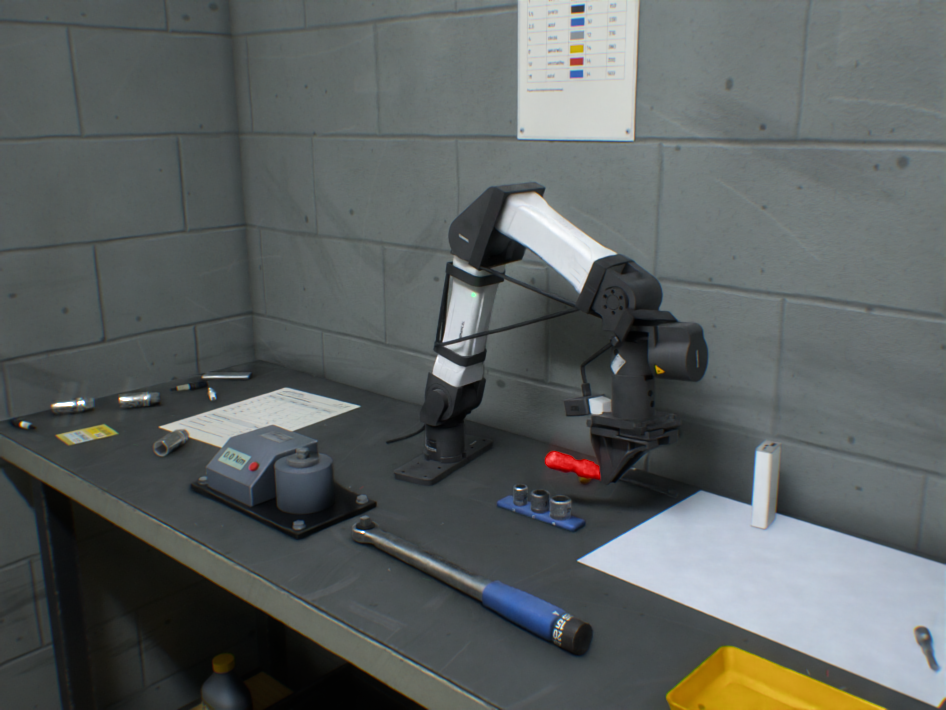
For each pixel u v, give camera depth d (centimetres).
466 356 136.5
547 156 145.4
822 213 117.8
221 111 196.4
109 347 186.6
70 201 176.0
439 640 97.5
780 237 122.2
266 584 110.2
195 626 213.5
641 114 132.7
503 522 125.1
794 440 126.5
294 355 202.6
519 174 149.9
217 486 133.7
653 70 130.0
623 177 136.7
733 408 131.9
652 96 130.9
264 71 190.0
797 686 86.2
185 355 199.7
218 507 130.8
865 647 95.5
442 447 143.2
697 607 103.3
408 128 165.0
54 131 171.7
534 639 97.5
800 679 86.1
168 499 133.7
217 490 133.9
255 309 209.4
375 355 183.7
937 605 103.4
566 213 145.1
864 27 110.2
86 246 179.7
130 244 186.3
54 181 173.2
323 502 126.9
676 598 105.2
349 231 181.7
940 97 106.2
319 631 104.3
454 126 157.5
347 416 169.2
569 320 148.8
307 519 124.3
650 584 108.4
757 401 129.1
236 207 202.9
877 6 108.8
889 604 103.7
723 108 124.1
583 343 147.8
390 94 166.4
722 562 113.5
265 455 130.8
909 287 112.5
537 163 147.0
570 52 138.4
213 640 218.0
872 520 121.3
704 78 125.1
